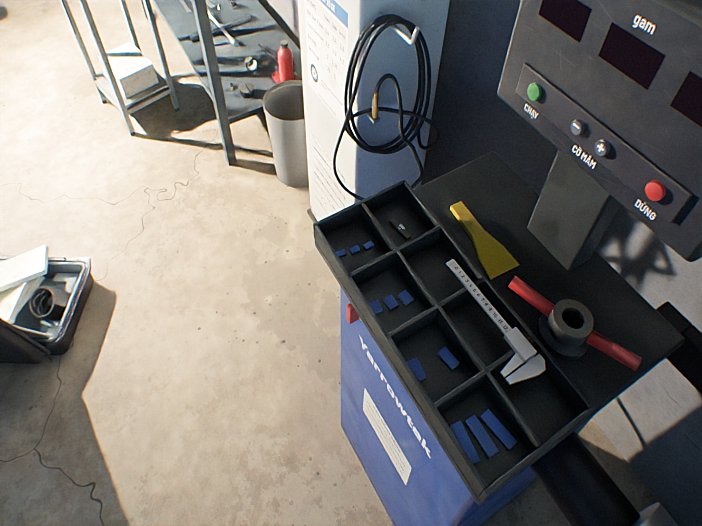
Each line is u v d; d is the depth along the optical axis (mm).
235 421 1647
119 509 1487
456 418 765
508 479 679
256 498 1511
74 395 1690
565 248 908
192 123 2522
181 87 2697
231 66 2462
